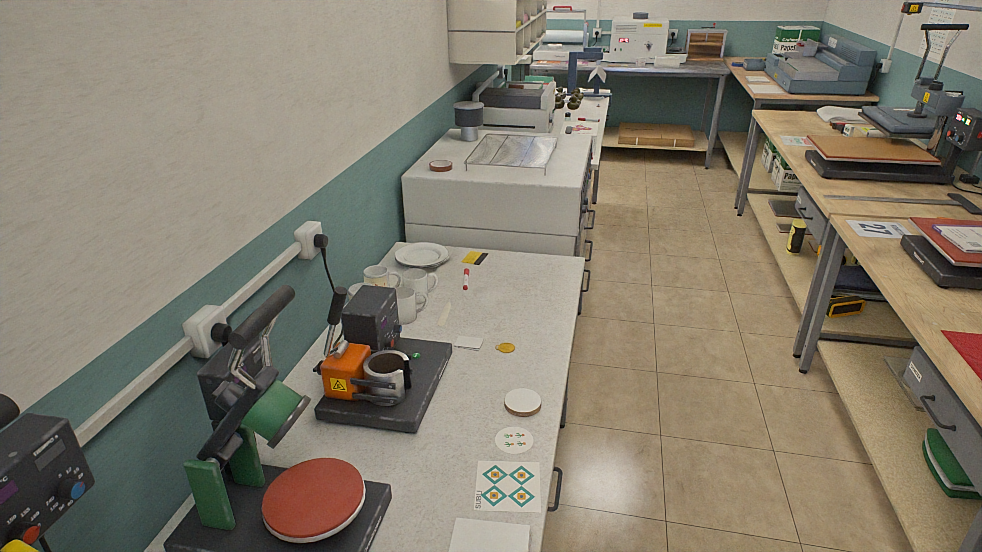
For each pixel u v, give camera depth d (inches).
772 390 112.65
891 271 86.51
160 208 45.48
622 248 166.60
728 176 218.89
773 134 150.58
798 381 114.98
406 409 58.00
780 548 83.13
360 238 82.61
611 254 163.34
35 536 29.35
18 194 34.69
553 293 81.48
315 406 61.48
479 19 112.08
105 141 40.14
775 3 223.64
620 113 252.41
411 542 47.30
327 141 70.67
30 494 29.70
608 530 85.66
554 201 90.00
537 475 53.18
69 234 38.12
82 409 40.30
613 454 98.49
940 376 70.02
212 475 43.07
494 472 53.49
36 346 36.63
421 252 91.27
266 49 57.08
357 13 75.59
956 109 112.44
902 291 81.48
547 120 127.05
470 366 67.22
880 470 86.08
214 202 51.55
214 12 49.53
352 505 44.59
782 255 146.22
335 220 74.56
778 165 187.99
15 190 34.50
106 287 41.26
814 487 92.46
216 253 52.42
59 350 38.18
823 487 92.47
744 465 96.35
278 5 58.43
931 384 71.02
